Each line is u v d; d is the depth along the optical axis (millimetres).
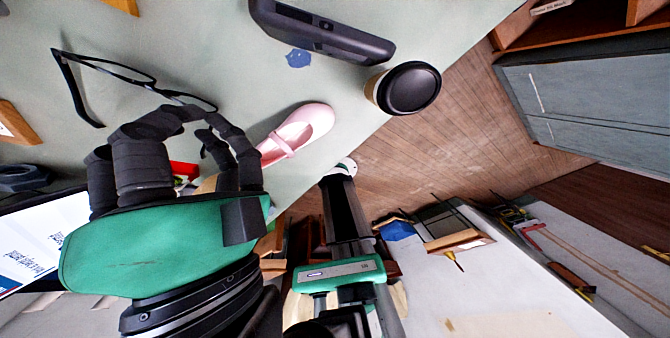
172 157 278
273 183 365
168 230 69
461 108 1055
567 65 614
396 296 1824
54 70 174
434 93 148
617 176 1669
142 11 150
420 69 133
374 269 503
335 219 945
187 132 246
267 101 226
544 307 1177
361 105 248
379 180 1567
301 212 1864
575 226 1850
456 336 1427
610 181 1688
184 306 65
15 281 262
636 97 582
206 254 75
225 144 167
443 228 1969
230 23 163
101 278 57
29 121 208
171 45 170
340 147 308
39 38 155
